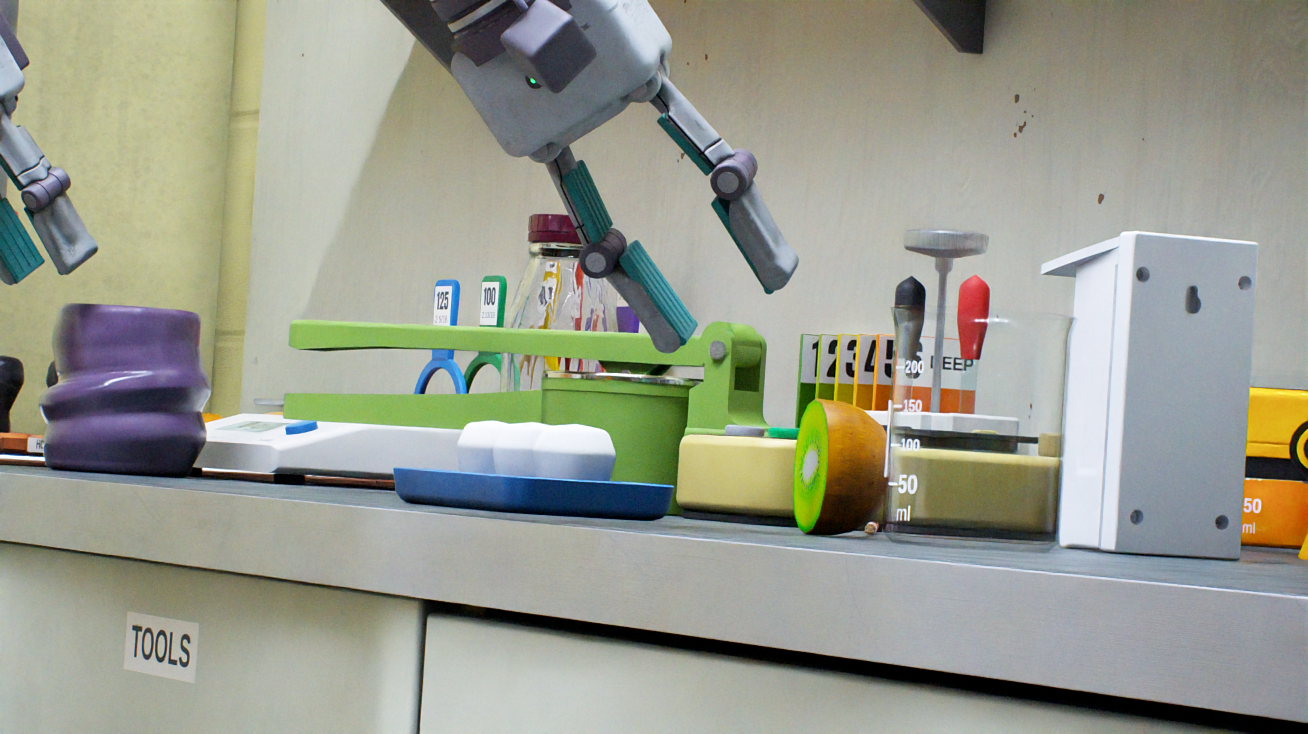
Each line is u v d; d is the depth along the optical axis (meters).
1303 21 2.203
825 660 1.688
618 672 1.464
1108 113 2.361
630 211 2.882
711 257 2.771
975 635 1.236
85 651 1.946
